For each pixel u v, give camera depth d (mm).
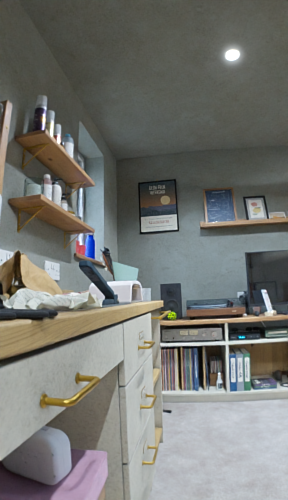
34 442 413
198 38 1348
